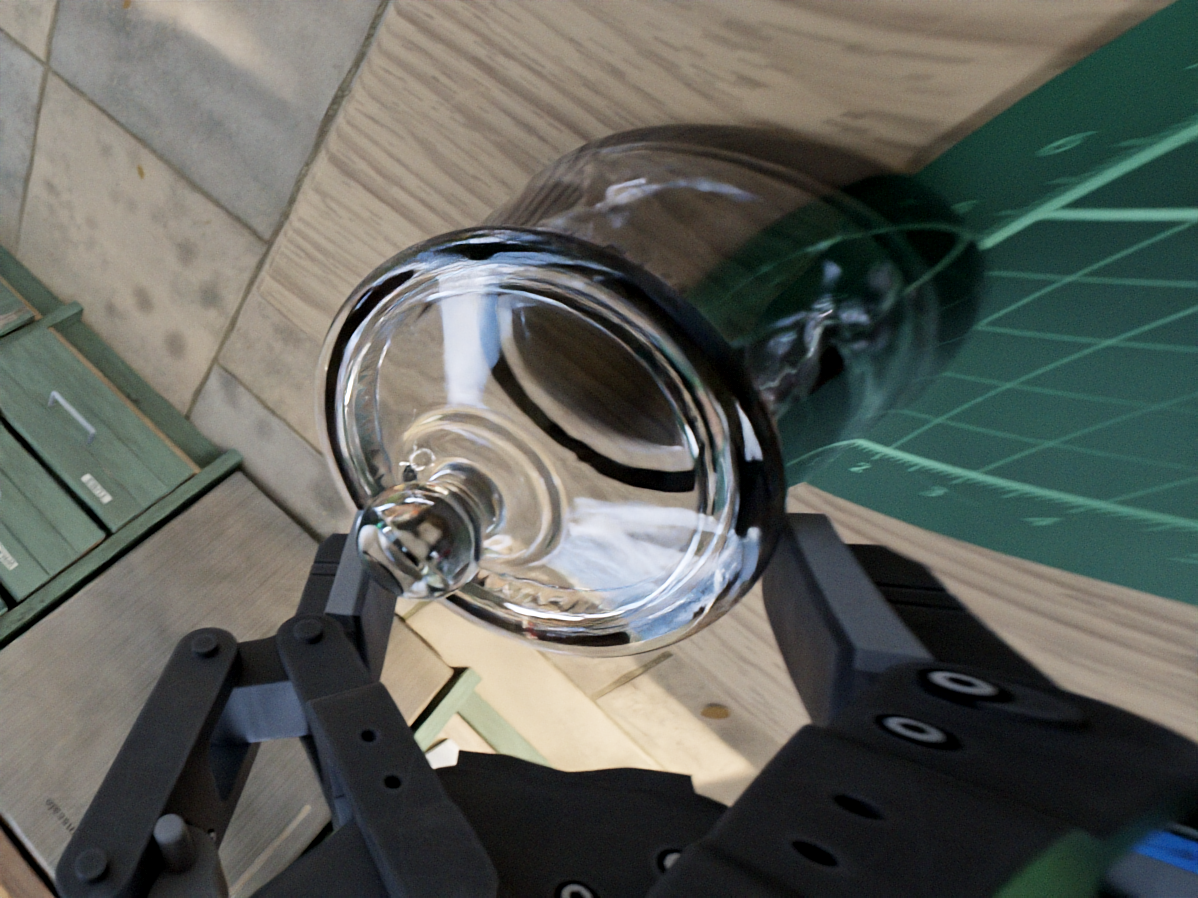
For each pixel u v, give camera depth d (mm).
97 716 1379
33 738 1340
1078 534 194
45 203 1880
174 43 1417
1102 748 107
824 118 184
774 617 148
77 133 1695
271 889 115
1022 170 173
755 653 247
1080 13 168
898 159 181
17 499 1584
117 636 1467
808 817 97
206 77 1402
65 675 1409
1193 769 106
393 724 125
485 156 242
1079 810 102
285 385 1592
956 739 107
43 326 1861
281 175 1381
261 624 1532
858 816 96
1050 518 194
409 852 104
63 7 1564
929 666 115
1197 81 165
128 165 1631
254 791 1353
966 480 196
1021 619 208
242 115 1383
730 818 98
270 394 1633
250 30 1297
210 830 145
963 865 93
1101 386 182
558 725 1474
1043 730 108
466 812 115
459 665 1594
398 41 245
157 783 135
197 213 1556
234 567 1592
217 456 1807
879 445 201
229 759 159
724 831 97
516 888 104
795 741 104
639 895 98
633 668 1302
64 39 1601
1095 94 168
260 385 1641
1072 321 179
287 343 1539
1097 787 104
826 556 135
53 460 1652
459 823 105
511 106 229
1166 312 176
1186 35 164
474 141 242
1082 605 202
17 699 1371
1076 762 106
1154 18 164
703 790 1304
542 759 1525
